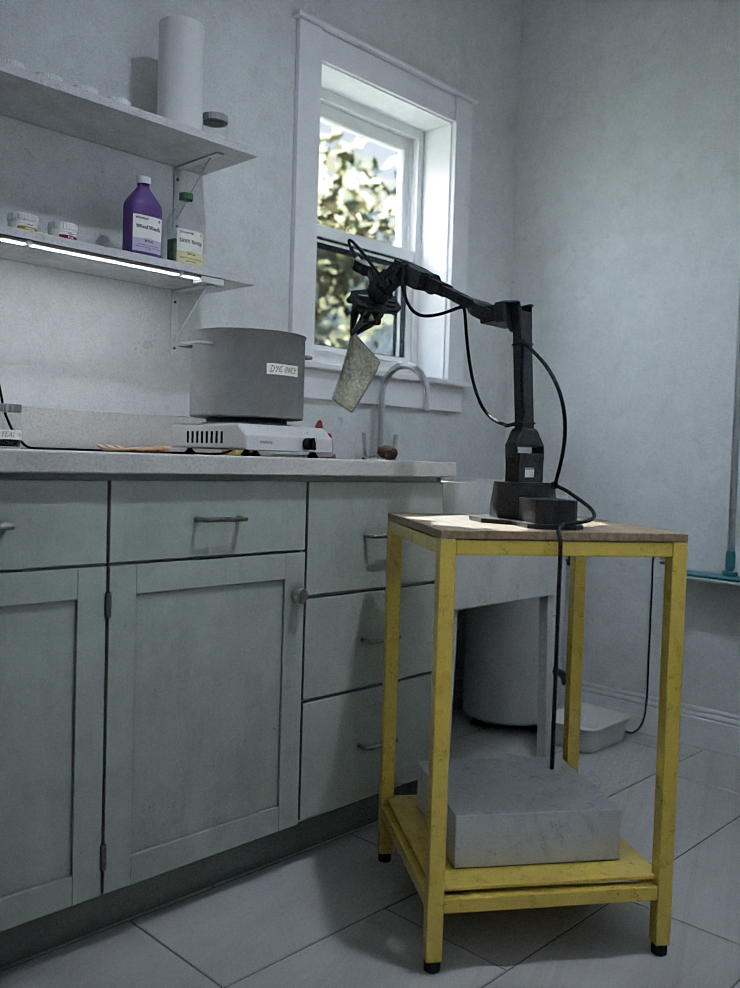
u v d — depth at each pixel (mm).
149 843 1696
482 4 3235
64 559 1538
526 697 2990
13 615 1484
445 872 1656
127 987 1521
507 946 1690
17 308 2066
